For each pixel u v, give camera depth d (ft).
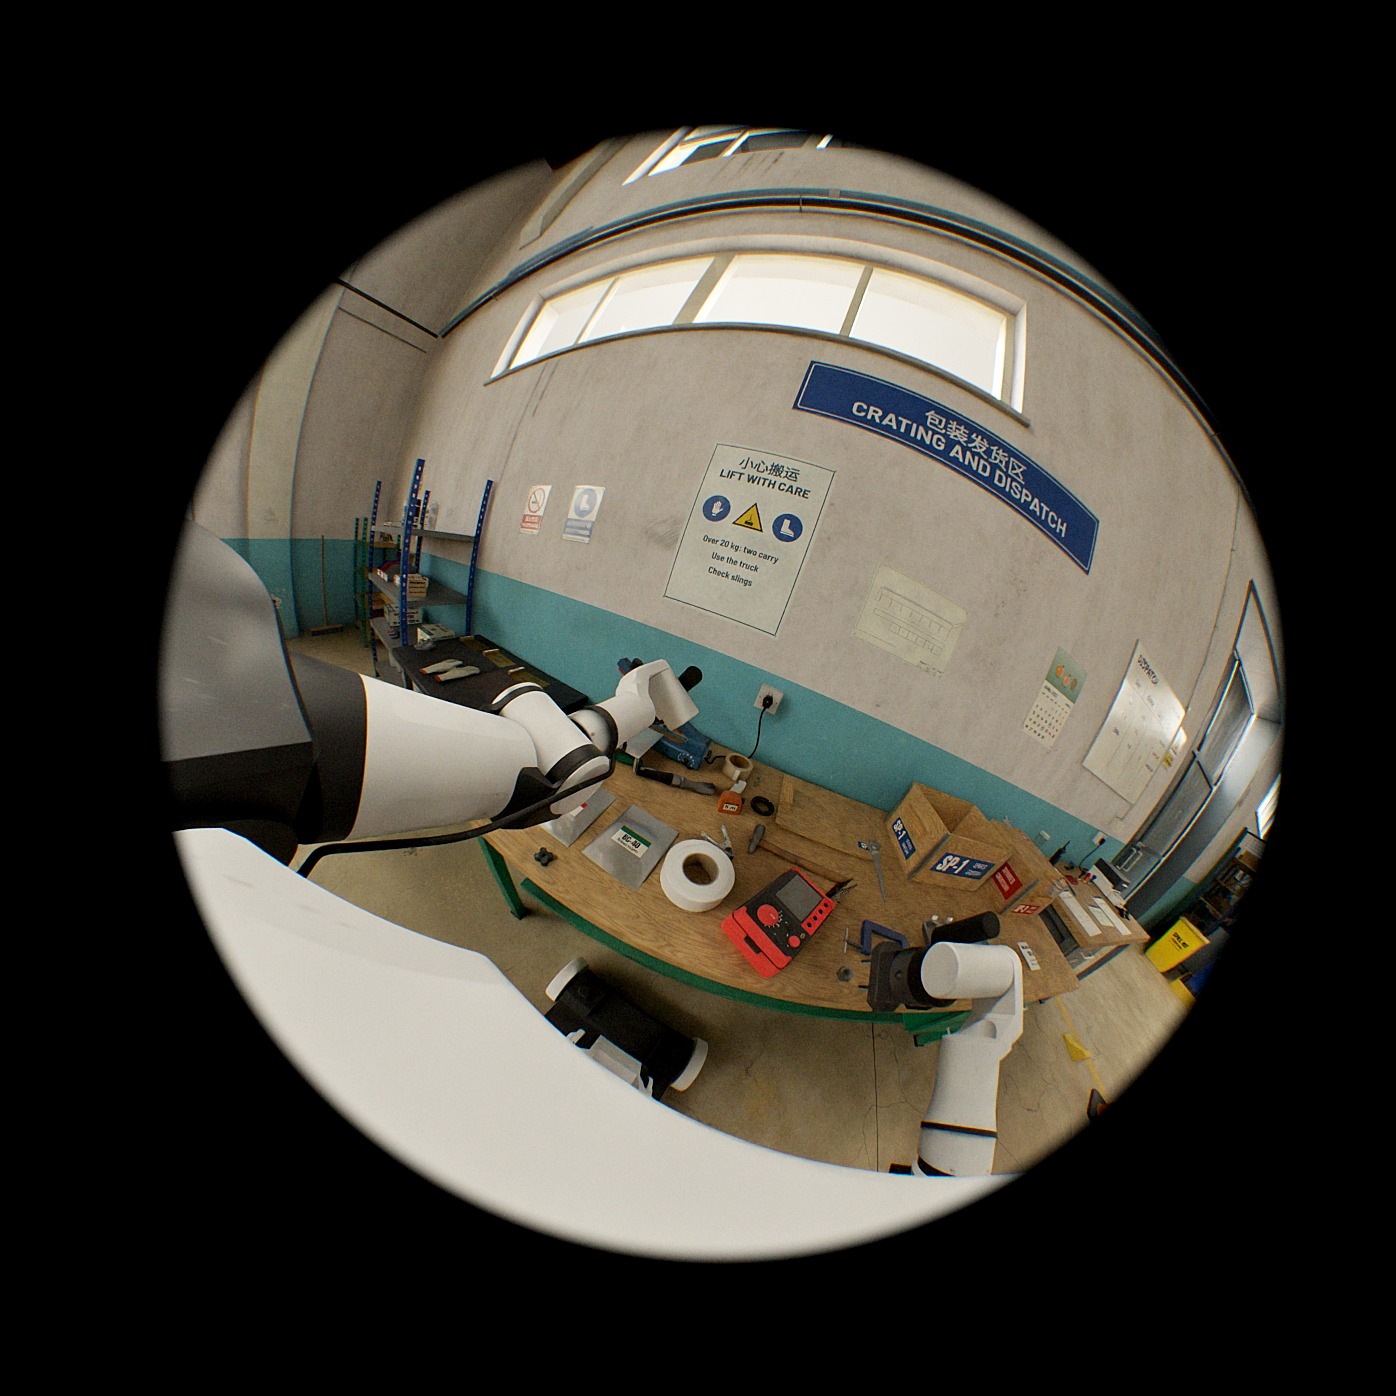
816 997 0.985
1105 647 1.642
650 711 1.262
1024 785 2.574
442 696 2.428
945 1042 0.285
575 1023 1.336
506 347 2.355
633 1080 0.538
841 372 1.818
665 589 3.255
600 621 3.627
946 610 2.446
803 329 1.617
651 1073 1.087
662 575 3.219
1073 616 1.798
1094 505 1.170
